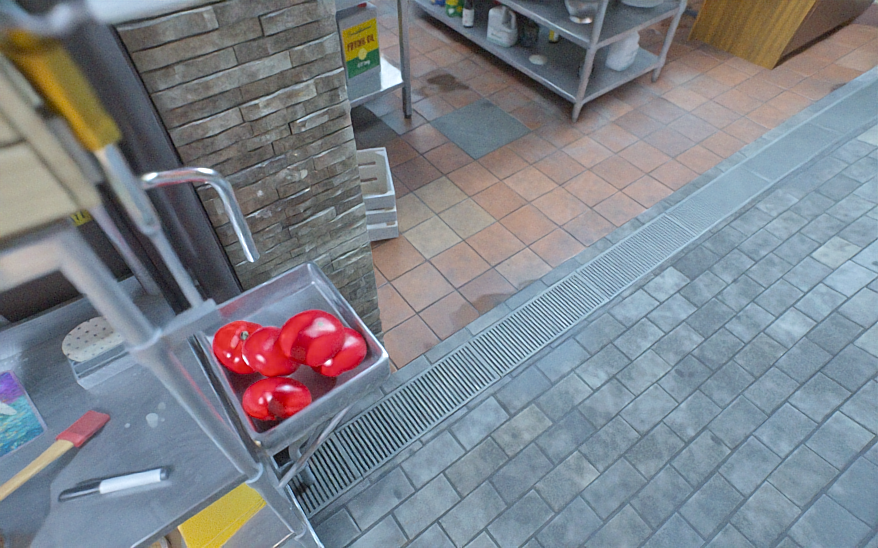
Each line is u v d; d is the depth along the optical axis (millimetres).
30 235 401
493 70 3296
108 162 407
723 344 2037
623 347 2027
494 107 3043
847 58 3318
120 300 472
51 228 406
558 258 2311
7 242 396
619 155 2765
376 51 2727
